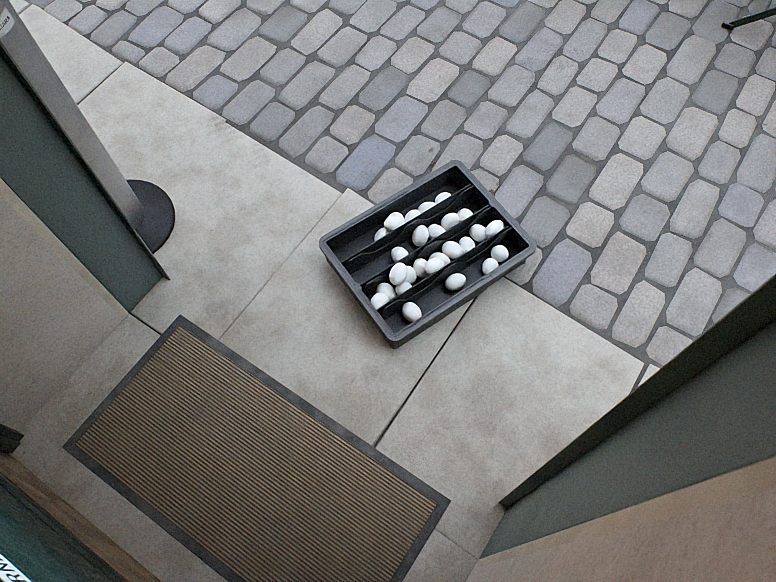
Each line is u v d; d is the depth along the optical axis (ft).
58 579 2.968
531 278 5.338
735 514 0.994
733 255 5.395
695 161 5.849
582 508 2.104
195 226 5.554
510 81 6.253
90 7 6.742
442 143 5.959
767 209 5.600
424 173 5.812
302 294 5.262
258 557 4.361
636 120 6.046
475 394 4.884
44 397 4.816
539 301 5.219
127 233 4.647
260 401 4.838
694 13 6.653
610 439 2.338
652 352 5.031
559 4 6.720
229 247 5.460
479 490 4.576
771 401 1.121
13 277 3.933
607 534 1.626
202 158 5.874
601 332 5.123
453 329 5.143
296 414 4.792
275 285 5.300
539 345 5.053
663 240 5.463
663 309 5.207
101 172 4.740
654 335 5.107
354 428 4.774
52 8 6.741
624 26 6.573
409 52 6.441
